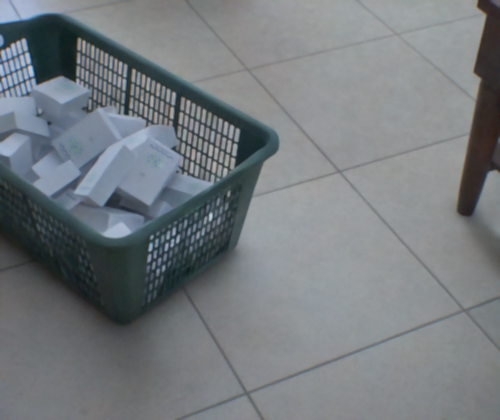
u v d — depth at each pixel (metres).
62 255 1.416
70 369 1.357
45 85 1.649
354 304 1.482
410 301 1.492
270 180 1.719
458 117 1.904
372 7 2.257
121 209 1.592
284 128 1.850
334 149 1.802
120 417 1.295
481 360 1.402
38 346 1.389
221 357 1.386
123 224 1.423
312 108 1.909
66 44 1.704
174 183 1.528
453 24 2.208
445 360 1.399
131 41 2.087
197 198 1.289
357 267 1.548
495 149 1.564
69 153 1.563
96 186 1.429
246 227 1.615
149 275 1.370
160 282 1.450
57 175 1.501
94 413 1.299
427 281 1.529
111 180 1.442
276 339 1.418
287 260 1.555
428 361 1.396
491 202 1.695
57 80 1.688
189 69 2.006
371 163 1.772
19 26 1.658
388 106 1.925
